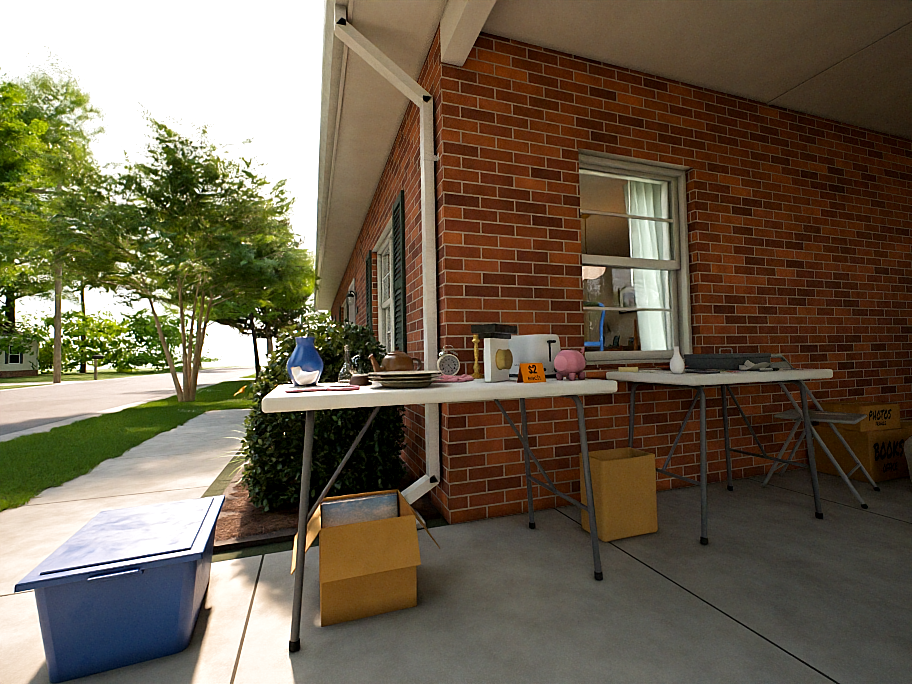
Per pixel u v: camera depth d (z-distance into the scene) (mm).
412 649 1231
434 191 2355
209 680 1128
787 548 1806
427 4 2125
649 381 2059
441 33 2208
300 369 1478
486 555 1800
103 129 33645
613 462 1931
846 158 3317
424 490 2206
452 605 1444
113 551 1233
